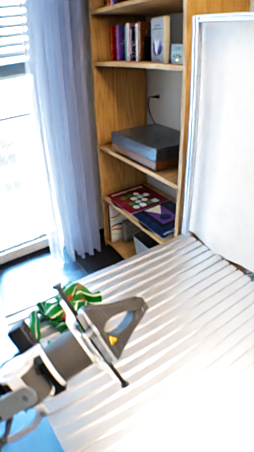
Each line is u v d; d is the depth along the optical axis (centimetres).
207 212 97.5
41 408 32.1
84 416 54.2
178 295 84.9
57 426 52.7
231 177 83.1
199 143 91.3
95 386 60.3
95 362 37.1
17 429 111.3
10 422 31.6
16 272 203.3
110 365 37.9
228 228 91.2
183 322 75.1
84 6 148.5
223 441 48.3
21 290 188.2
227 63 69.8
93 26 144.6
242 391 58.3
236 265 126.4
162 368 65.1
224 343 68.6
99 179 215.0
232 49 66.5
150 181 223.0
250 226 84.6
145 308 39.9
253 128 71.3
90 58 167.8
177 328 73.6
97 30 147.0
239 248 90.8
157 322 75.5
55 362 33.4
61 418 53.6
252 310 76.9
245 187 80.5
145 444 49.3
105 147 180.1
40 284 193.1
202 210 100.1
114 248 217.4
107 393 58.9
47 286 191.5
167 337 72.7
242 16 57.7
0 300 180.2
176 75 161.2
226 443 48.8
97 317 37.3
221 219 92.0
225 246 94.9
